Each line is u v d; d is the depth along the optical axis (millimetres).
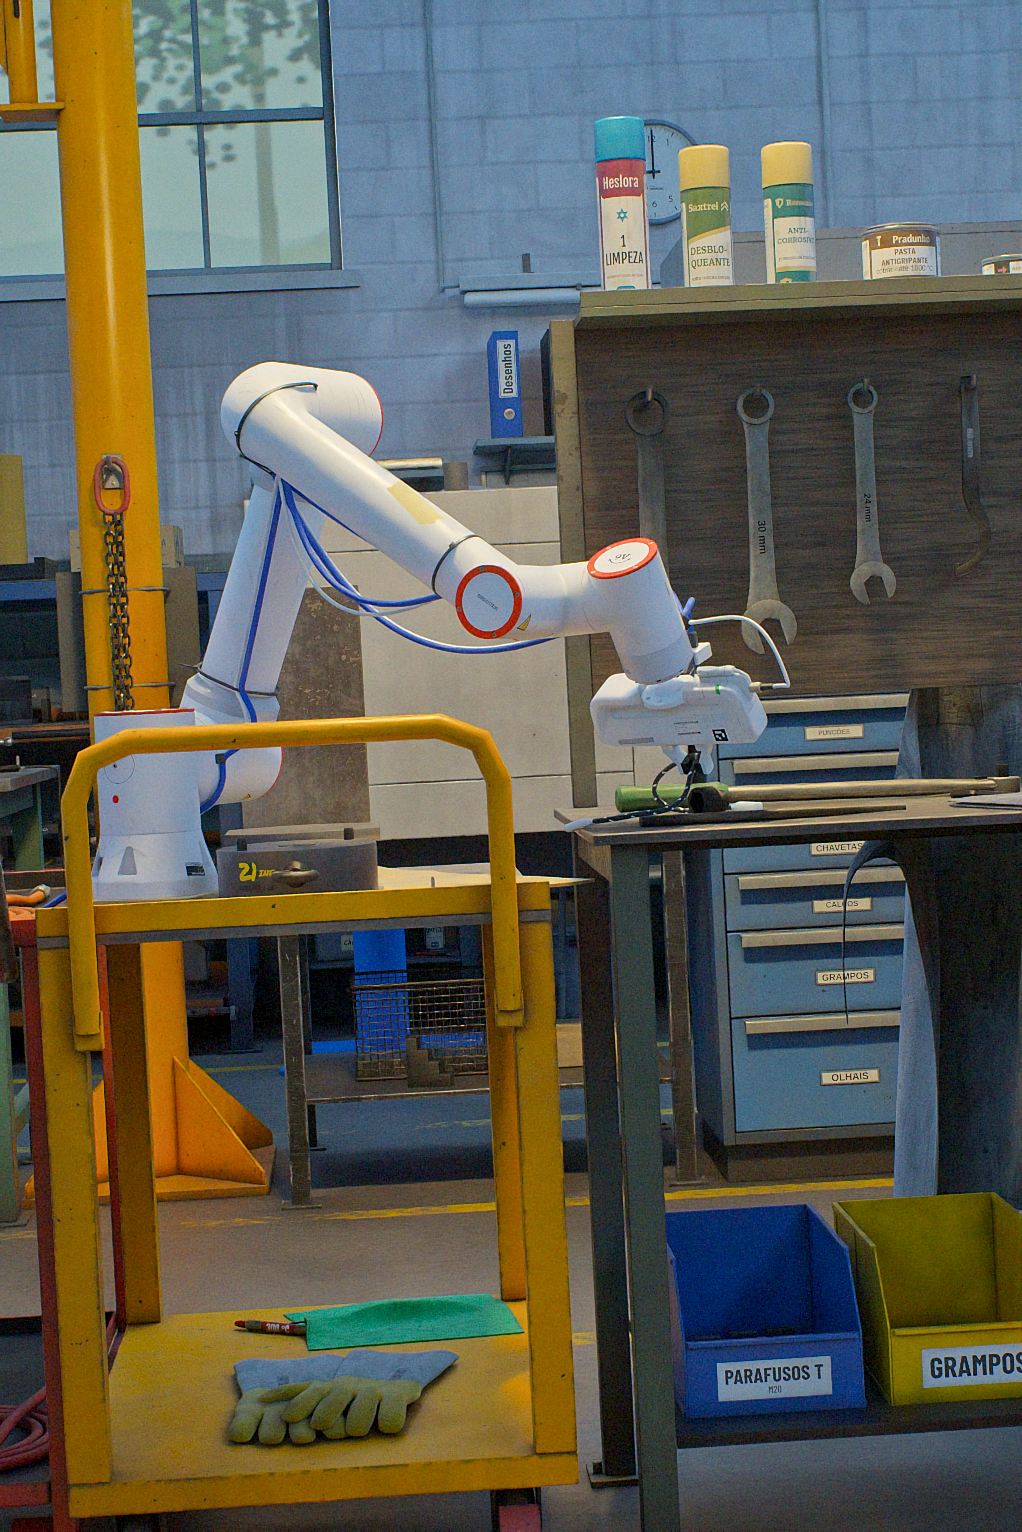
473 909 2854
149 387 5665
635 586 2899
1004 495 3479
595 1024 3431
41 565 7636
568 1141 5962
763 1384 3004
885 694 5354
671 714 3004
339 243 8395
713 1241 3331
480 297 8198
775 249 3385
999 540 3481
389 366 8356
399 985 5565
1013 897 3611
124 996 3548
